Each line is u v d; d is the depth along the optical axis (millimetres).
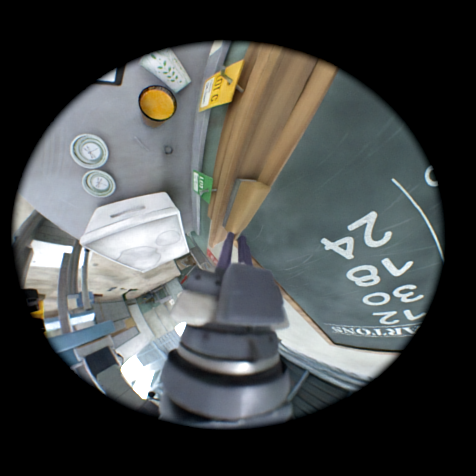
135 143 112
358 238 60
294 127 52
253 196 105
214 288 51
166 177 258
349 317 68
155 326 2327
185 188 350
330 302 106
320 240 105
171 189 311
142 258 273
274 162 99
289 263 167
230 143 67
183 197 382
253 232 214
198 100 84
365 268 55
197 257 963
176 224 273
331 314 104
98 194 124
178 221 268
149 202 230
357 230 59
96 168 84
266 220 170
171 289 3478
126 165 141
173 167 244
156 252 308
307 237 120
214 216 167
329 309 108
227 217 168
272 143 80
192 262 1946
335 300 97
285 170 100
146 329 1963
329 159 53
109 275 1049
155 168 208
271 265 213
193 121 141
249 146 73
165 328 2413
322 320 124
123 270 1292
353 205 56
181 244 389
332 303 102
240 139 58
